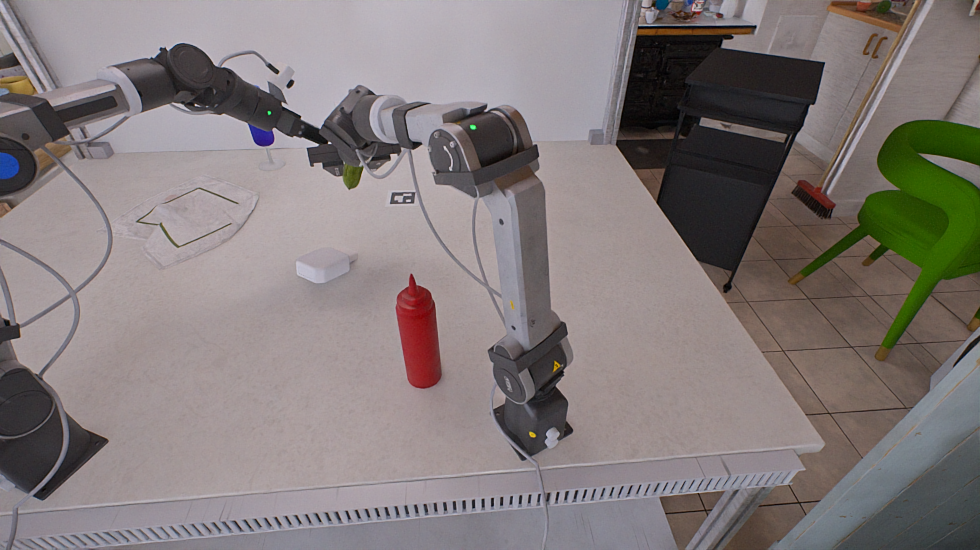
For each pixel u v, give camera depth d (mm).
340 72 1269
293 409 693
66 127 519
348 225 1074
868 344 1962
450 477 620
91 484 602
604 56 1307
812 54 3253
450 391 721
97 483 603
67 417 612
